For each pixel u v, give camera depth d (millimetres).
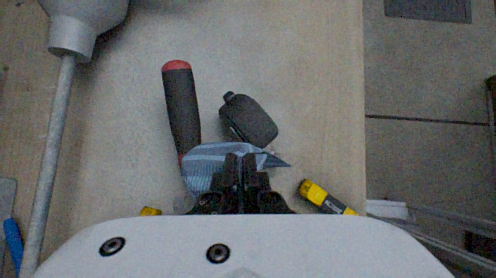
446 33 1207
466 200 1087
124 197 288
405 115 1131
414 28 1199
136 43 317
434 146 1117
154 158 297
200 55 320
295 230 59
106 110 303
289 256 51
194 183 156
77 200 285
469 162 1117
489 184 1107
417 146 1112
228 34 328
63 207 283
